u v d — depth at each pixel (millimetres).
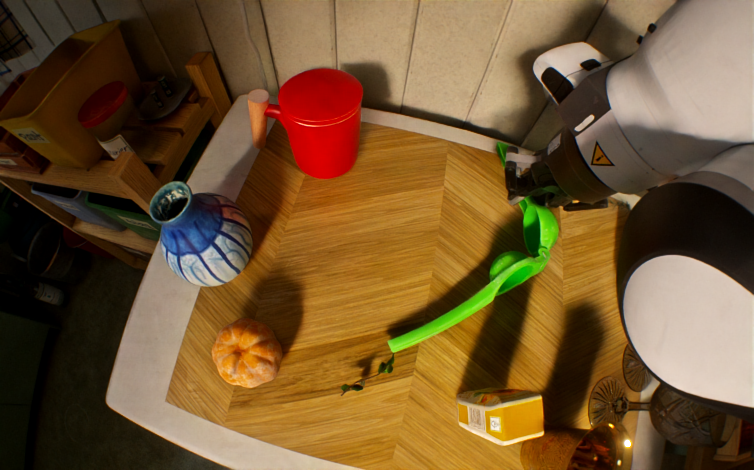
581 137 165
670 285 68
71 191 750
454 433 276
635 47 225
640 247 83
